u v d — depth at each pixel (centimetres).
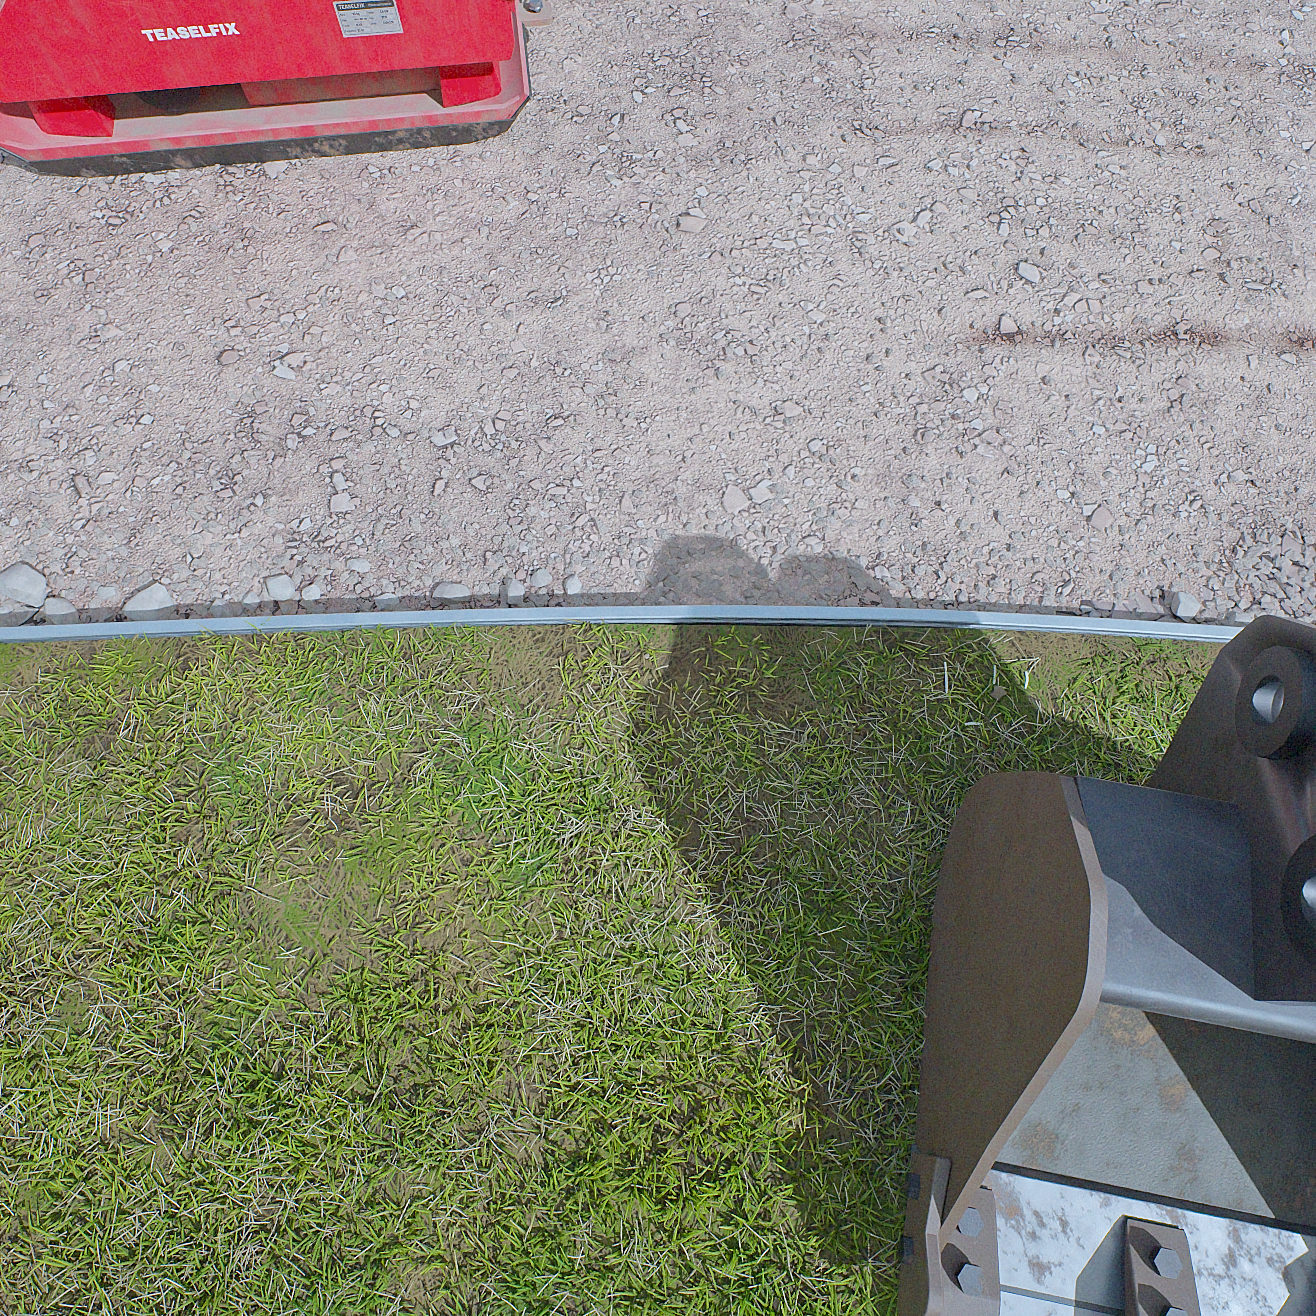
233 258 101.6
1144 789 48.9
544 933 69.4
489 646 78.1
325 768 74.1
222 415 93.9
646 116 110.2
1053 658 77.9
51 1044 65.9
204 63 97.7
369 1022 67.1
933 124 110.2
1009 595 86.5
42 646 78.0
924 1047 65.9
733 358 96.9
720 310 99.2
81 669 77.2
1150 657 78.0
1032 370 96.2
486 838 72.1
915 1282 55.6
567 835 71.2
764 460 92.4
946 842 71.8
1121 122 110.1
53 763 73.7
